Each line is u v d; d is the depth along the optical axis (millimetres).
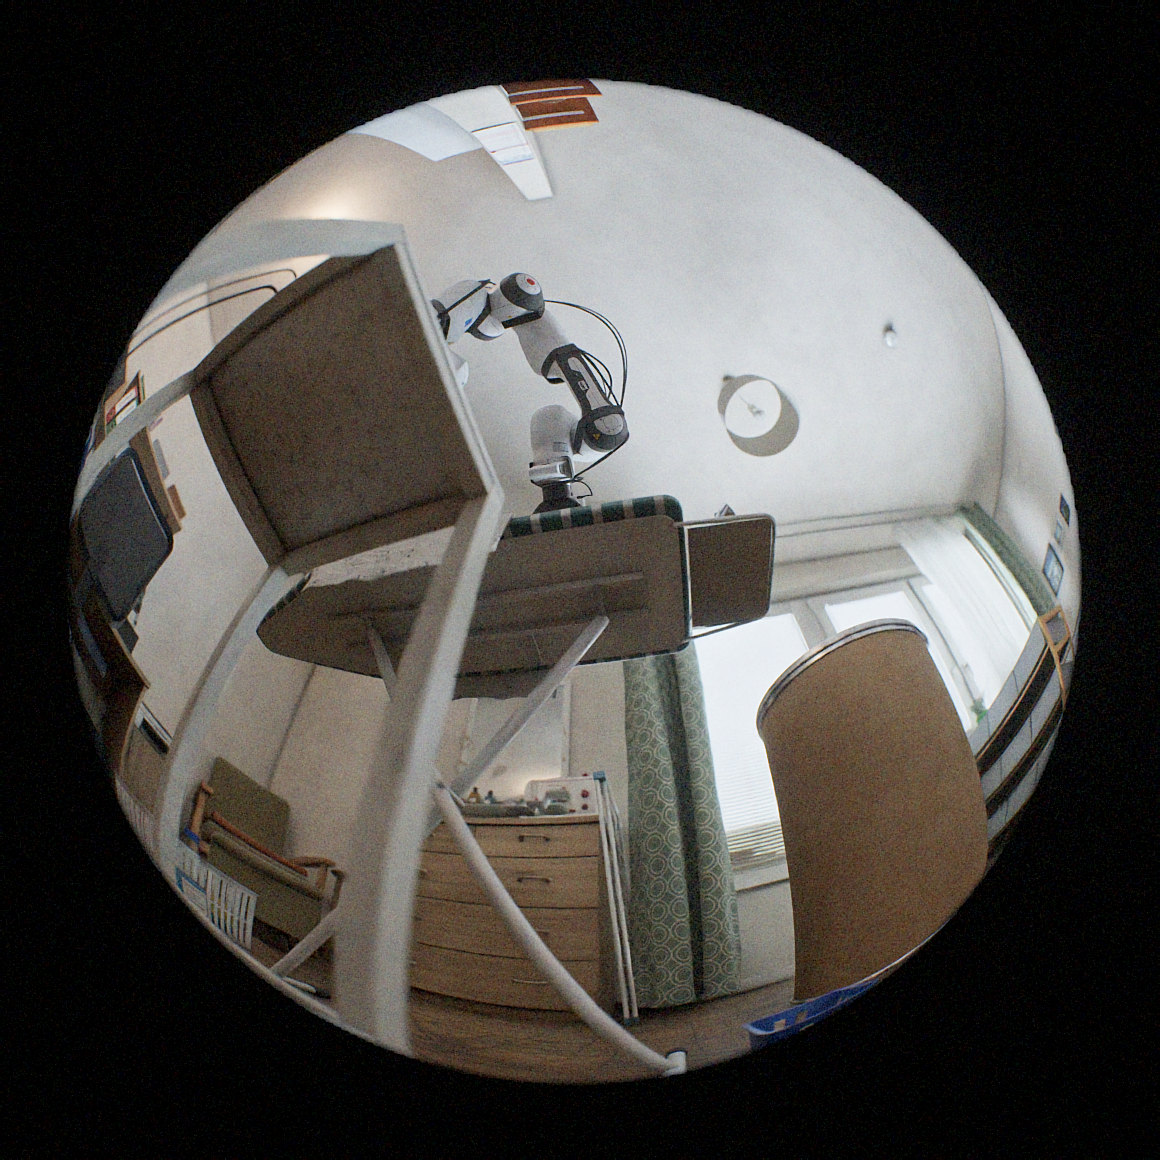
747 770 1965
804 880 681
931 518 2583
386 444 498
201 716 360
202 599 1945
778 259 1687
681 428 2377
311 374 432
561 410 972
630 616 845
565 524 753
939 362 1838
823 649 954
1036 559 1828
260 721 2281
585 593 836
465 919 1141
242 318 1772
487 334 962
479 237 1704
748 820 1745
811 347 1996
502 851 1356
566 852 1323
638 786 1557
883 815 595
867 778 678
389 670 752
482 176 1442
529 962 990
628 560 789
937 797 535
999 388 1748
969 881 301
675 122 1105
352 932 153
